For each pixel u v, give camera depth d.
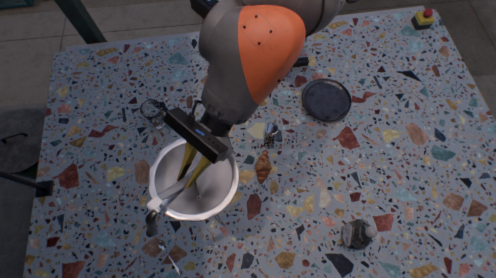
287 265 0.989
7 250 1.766
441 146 1.155
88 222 1.046
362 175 1.110
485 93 2.182
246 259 0.997
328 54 1.332
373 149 1.151
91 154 1.147
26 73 2.268
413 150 1.149
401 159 1.134
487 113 1.211
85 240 1.023
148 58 1.327
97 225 1.042
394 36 1.371
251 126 1.192
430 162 1.129
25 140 1.538
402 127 1.188
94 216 1.055
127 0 2.564
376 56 1.327
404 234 1.026
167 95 1.251
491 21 2.454
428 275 0.975
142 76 1.289
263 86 0.445
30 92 2.200
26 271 0.985
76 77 1.288
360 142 1.163
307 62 1.283
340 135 1.175
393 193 1.083
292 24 0.403
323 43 1.357
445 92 1.251
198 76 1.288
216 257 0.999
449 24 2.443
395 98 1.241
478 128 1.185
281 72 0.438
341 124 1.194
